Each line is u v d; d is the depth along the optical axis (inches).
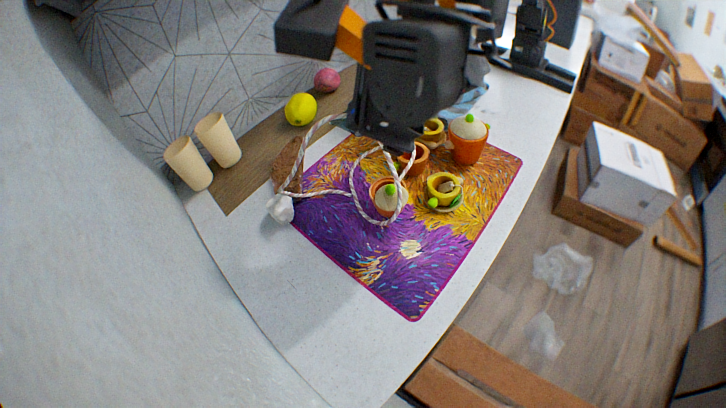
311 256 15.90
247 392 6.12
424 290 13.81
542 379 27.30
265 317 13.66
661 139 57.96
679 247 38.53
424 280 14.16
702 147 43.19
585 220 49.28
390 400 23.67
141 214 9.15
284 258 15.98
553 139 19.80
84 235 3.89
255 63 23.04
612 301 39.47
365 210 17.48
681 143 51.06
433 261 14.78
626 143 40.43
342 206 17.89
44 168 2.83
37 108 2.71
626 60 52.72
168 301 6.48
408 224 16.47
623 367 30.20
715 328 16.18
